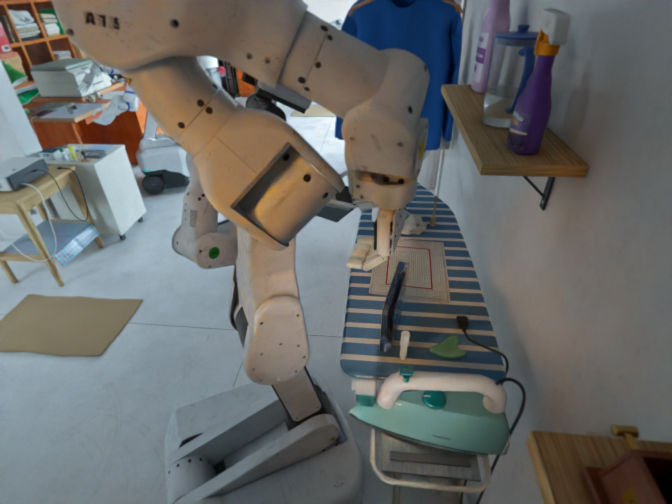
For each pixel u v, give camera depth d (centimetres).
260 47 37.8
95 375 193.5
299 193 50.3
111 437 166.8
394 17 156.7
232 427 122.9
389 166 46.5
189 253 92.3
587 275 66.8
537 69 66.2
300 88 41.3
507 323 104.8
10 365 200.1
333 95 40.9
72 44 523.8
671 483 30.9
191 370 194.3
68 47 521.8
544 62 65.0
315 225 304.2
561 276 76.0
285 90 63.1
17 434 169.1
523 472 90.1
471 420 67.5
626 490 30.4
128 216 293.7
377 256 63.1
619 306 57.8
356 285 108.1
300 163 49.6
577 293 69.8
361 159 46.9
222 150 44.5
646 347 51.8
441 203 145.0
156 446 163.0
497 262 115.5
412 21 157.0
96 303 236.0
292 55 38.5
